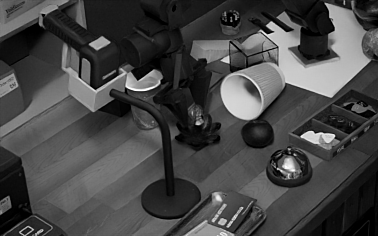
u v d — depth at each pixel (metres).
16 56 3.748
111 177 1.720
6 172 1.558
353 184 1.667
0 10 3.201
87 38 1.603
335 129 1.758
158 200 1.631
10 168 1.563
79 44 1.603
